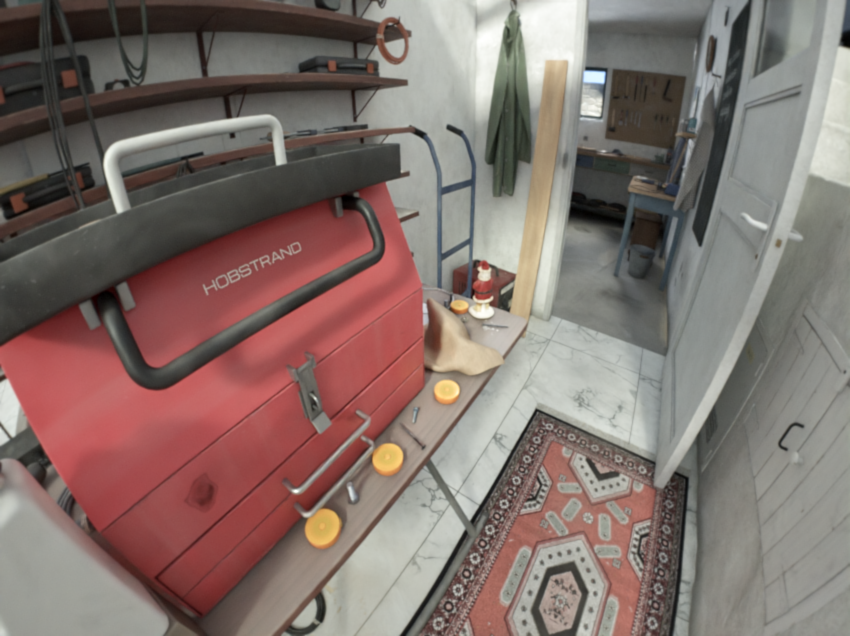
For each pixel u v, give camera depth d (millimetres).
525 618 844
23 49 351
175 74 655
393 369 524
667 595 820
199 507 279
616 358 1854
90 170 487
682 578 857
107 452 209
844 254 517
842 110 676
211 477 286
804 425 558
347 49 1062
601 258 3179
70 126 498
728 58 1314
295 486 395
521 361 1870
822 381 526
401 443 536
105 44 495
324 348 388
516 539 1054
